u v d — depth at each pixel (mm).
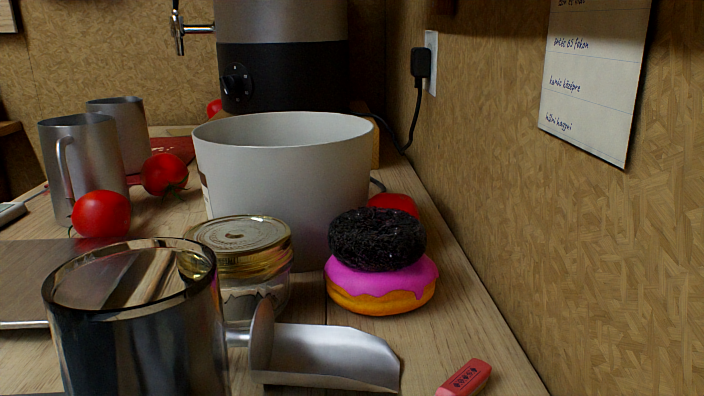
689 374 210
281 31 815
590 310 289
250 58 833
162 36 1188
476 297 459
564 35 302
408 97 905
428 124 734
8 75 1196
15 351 391
